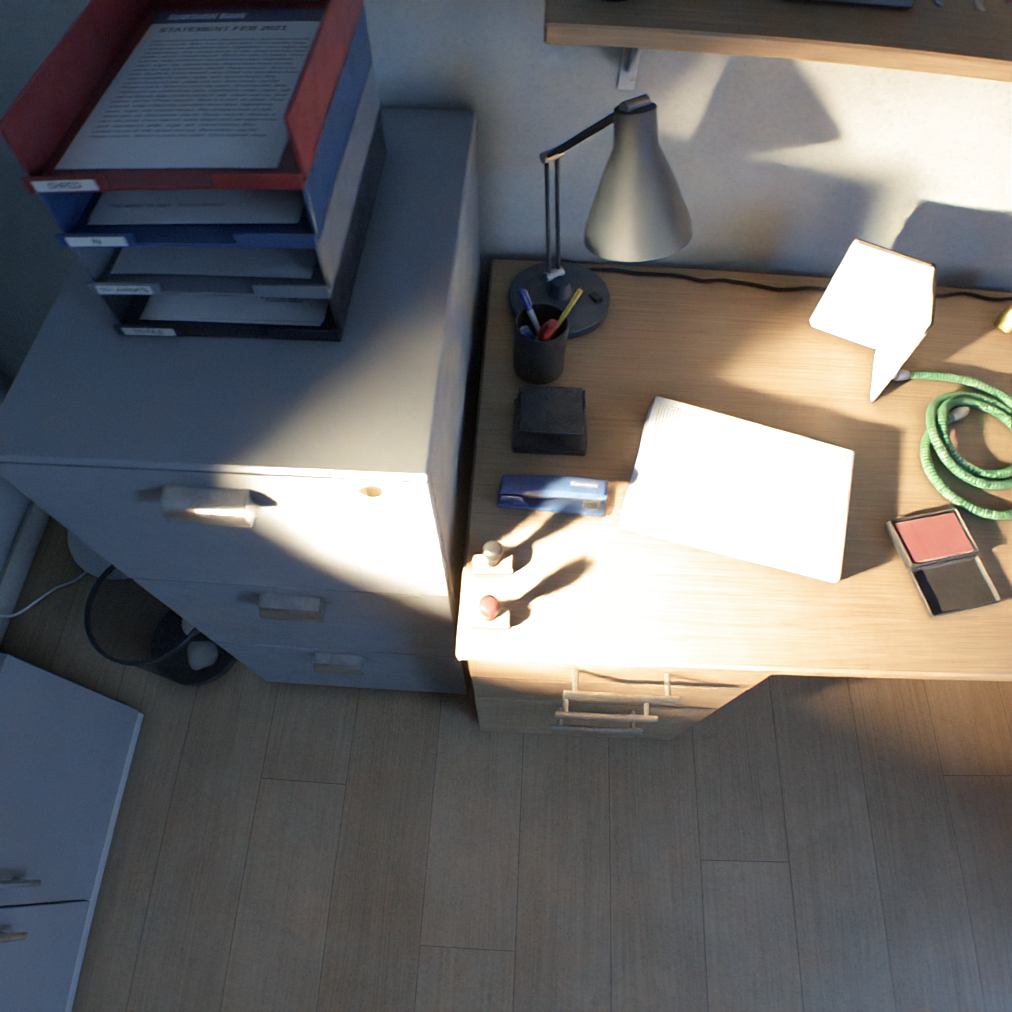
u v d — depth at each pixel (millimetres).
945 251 1124
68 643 1577
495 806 1426
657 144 755
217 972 1262
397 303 749
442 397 733
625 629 856
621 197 773
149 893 1326
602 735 1420
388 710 1519
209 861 1360
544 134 983
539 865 1371
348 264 731
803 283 1160
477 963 1283
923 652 845
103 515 758
